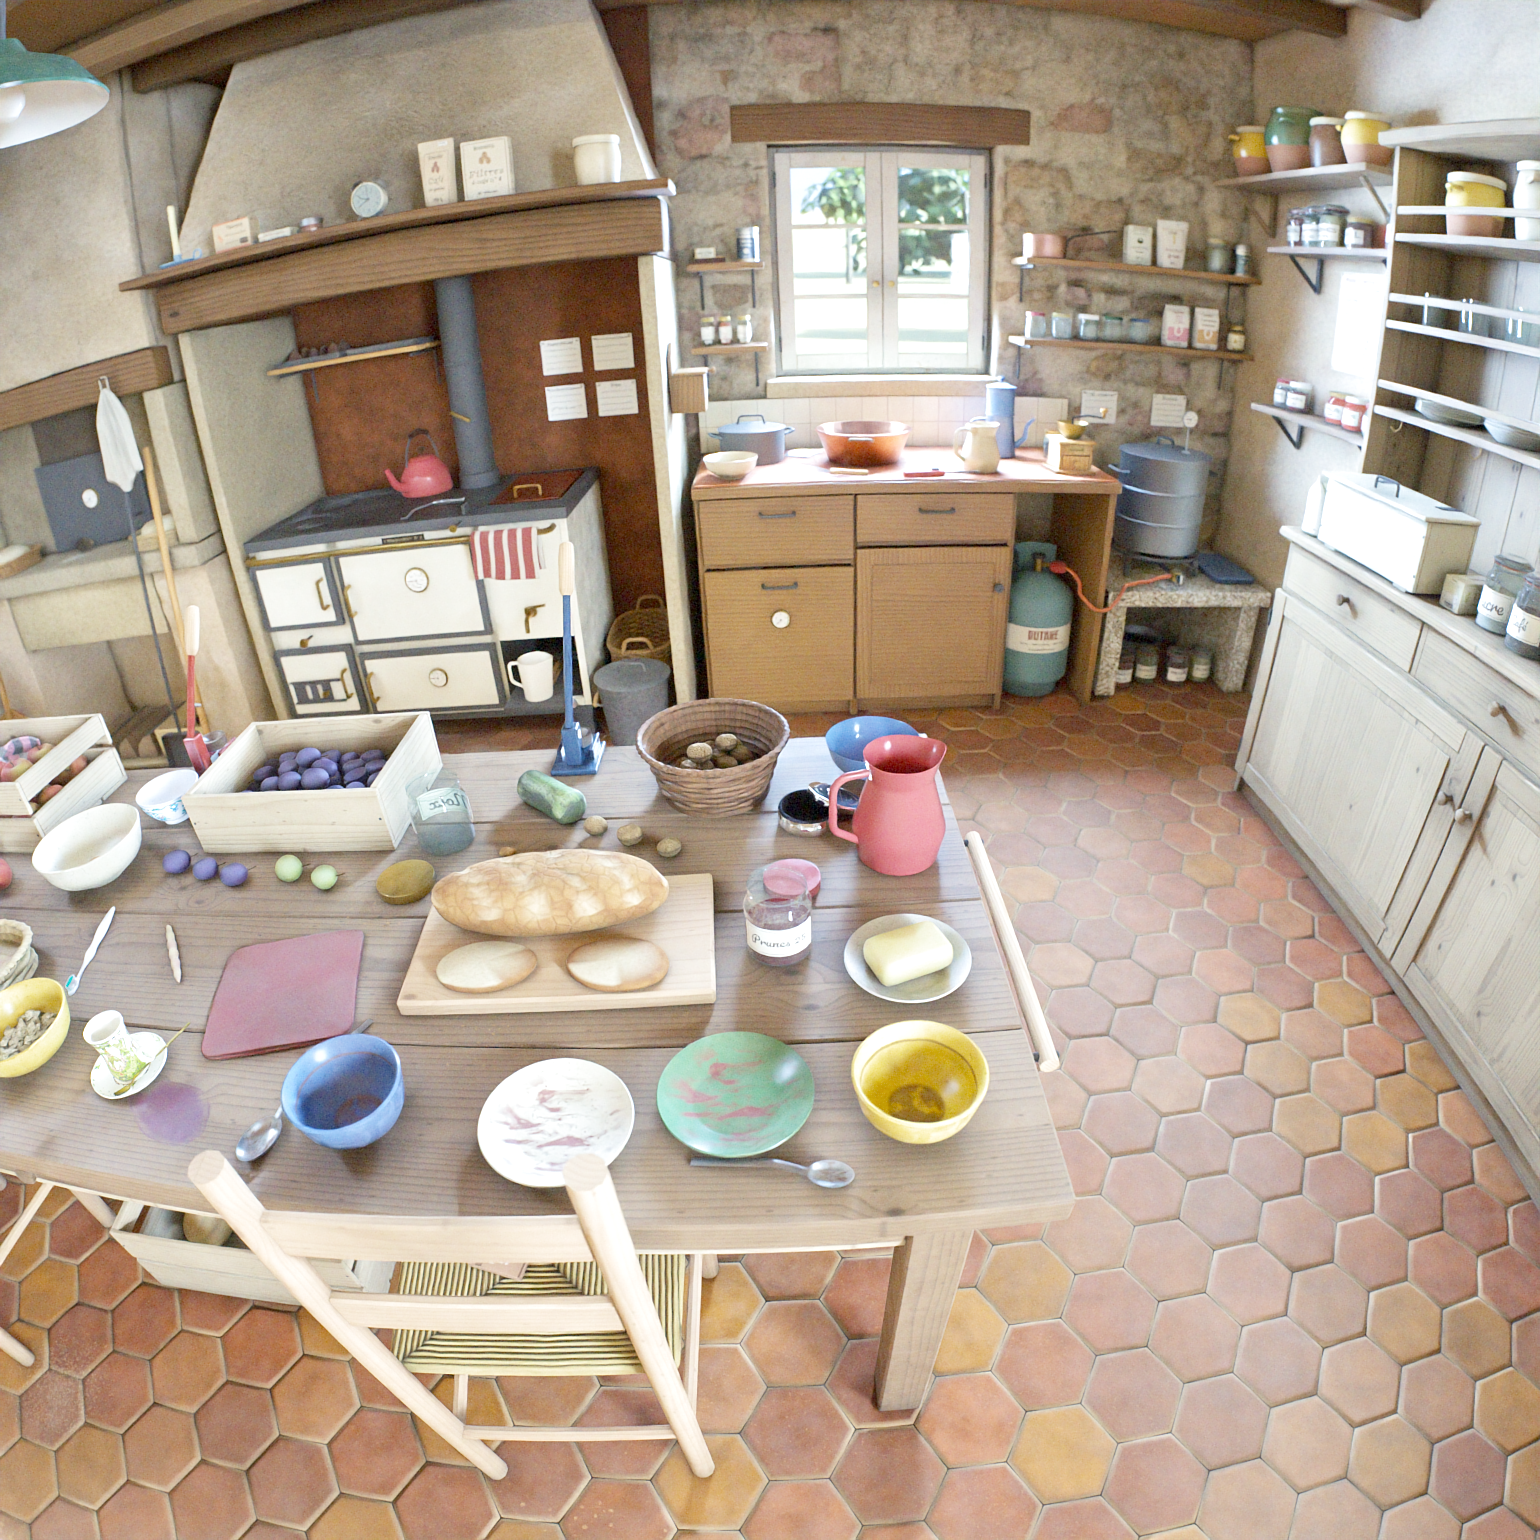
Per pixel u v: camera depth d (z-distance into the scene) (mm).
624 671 2942
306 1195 728
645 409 3121
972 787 2707
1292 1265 1268
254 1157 757
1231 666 3161
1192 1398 1094
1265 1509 906
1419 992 1663
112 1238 1339
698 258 2717
